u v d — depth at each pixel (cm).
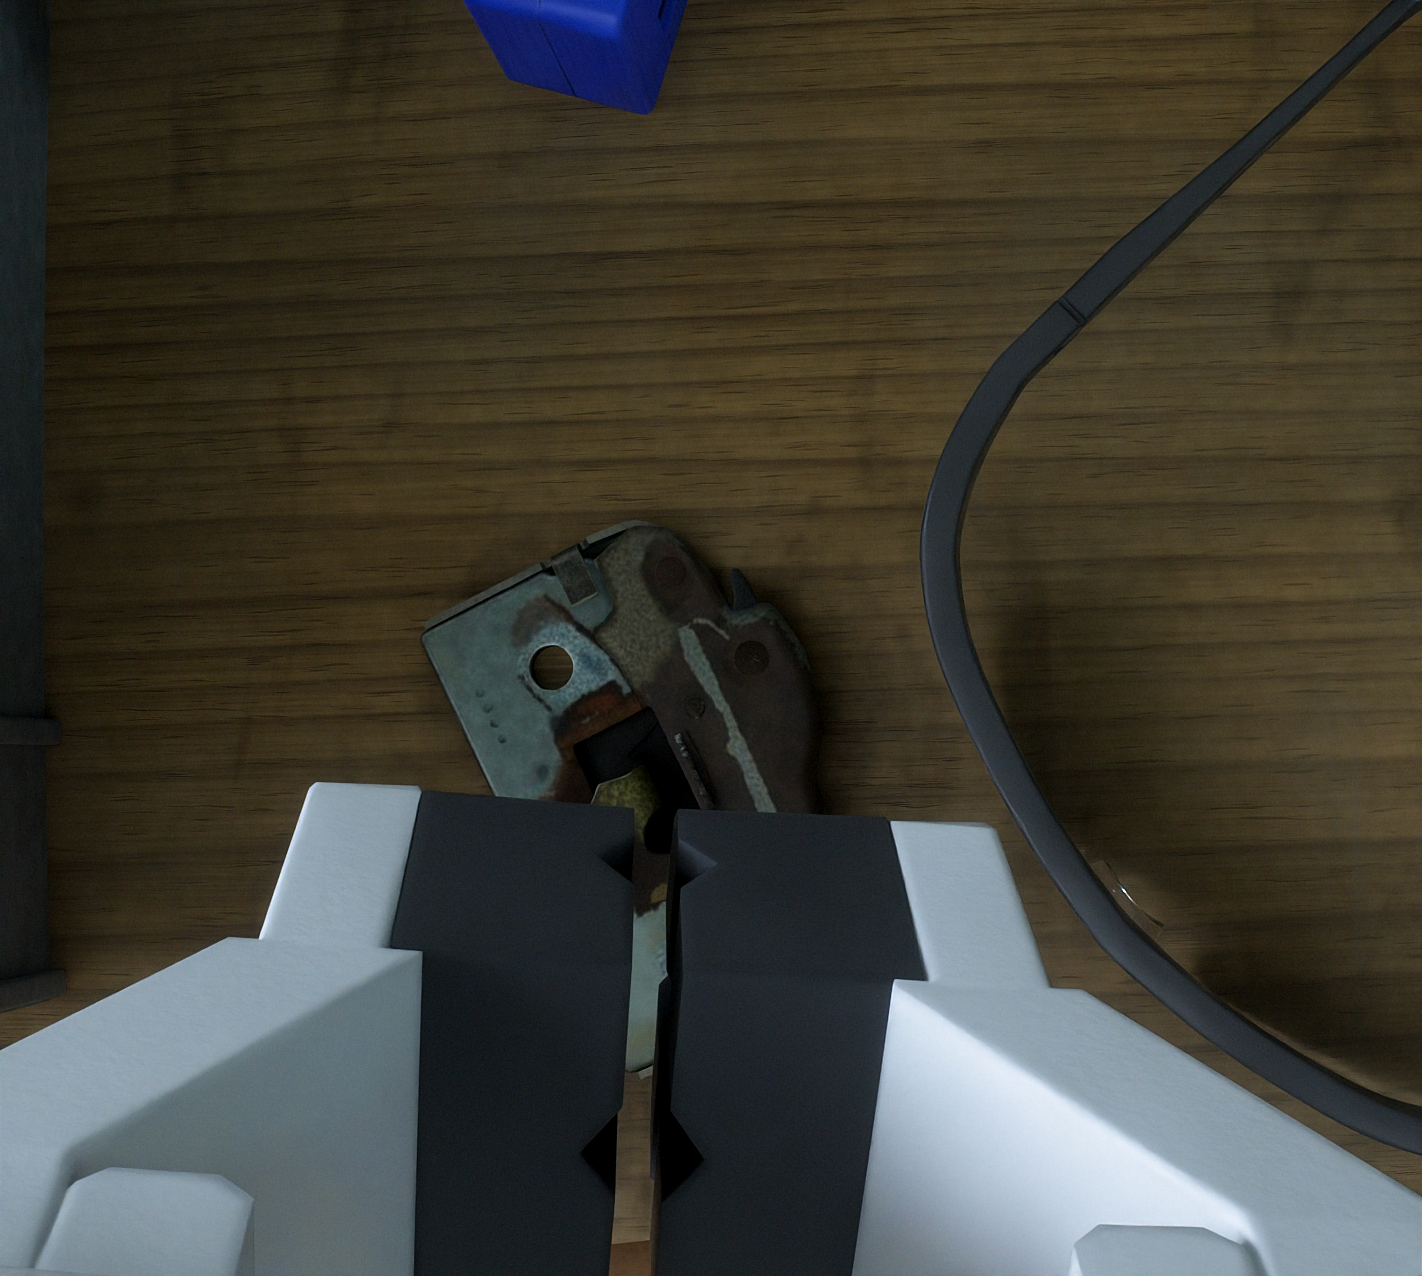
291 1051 7.4
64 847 41.6
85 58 42.5
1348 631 39.4
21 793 40.4
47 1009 41.4
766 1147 8.4
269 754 41.3
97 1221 6.1
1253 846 39.3
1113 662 39.8
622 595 39.8
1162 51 40.3
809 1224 8.6
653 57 39.6
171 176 42.2
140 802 41.5
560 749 40.1
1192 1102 7.3
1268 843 39.3
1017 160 40.5
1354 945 39.0
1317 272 39.8
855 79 40.9
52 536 42.0
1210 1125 7.2
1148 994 39.4
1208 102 40.2
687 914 8.5
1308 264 39.8
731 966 8.2
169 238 42.1
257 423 41.7
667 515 40.8
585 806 9.4
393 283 41.6
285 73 42.1
